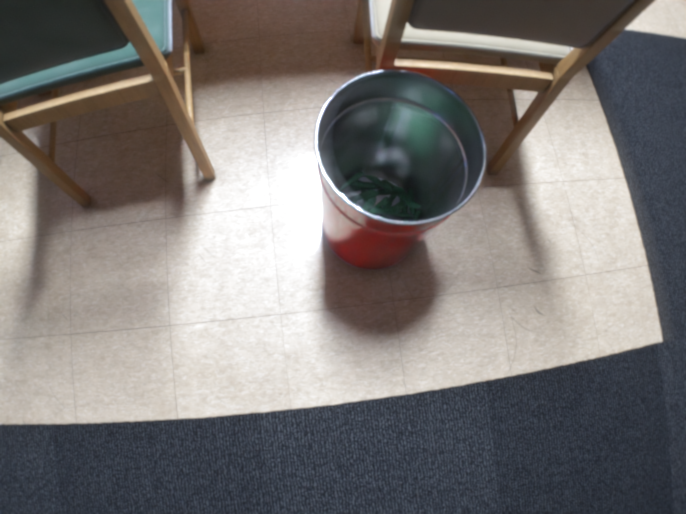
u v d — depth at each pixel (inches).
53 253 44.87
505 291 46.49
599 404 43.89
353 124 36.31
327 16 53.58
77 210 46.12
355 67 51.86
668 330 46.20
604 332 46.00
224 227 46.52
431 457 42.03
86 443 40.37
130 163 47.67
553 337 45.60
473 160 31.30
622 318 46.48
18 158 47.22
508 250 47.56
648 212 49.55
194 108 49.59
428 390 43.76
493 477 41.75
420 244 47.18
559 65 32.12
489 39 31.45
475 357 44.75
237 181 47.75
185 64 41.74
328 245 46.58
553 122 51.77
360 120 36.22
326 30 53.01
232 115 49.57
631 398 44.16
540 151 50.66
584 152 51.09
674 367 45.19
